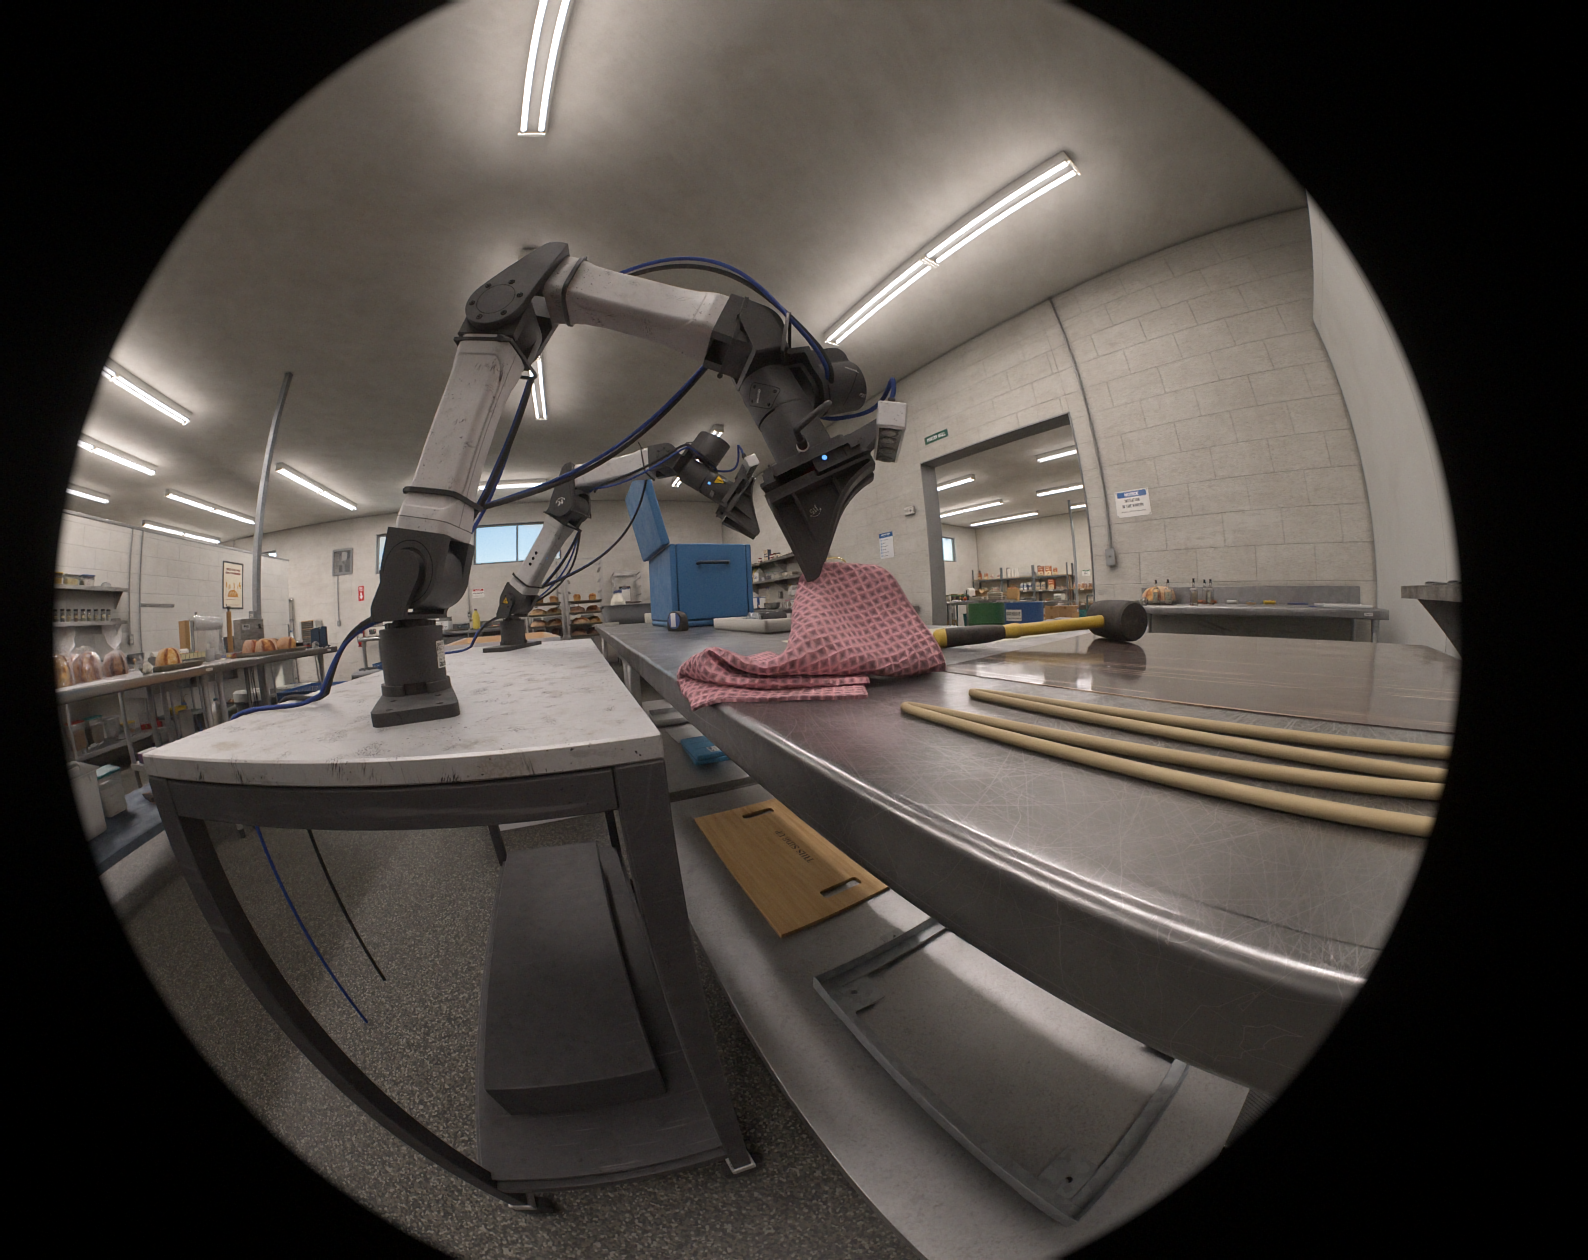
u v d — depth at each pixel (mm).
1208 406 1183
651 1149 233
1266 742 75
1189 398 1283
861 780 147
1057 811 98
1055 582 9556
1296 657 168
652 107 748
